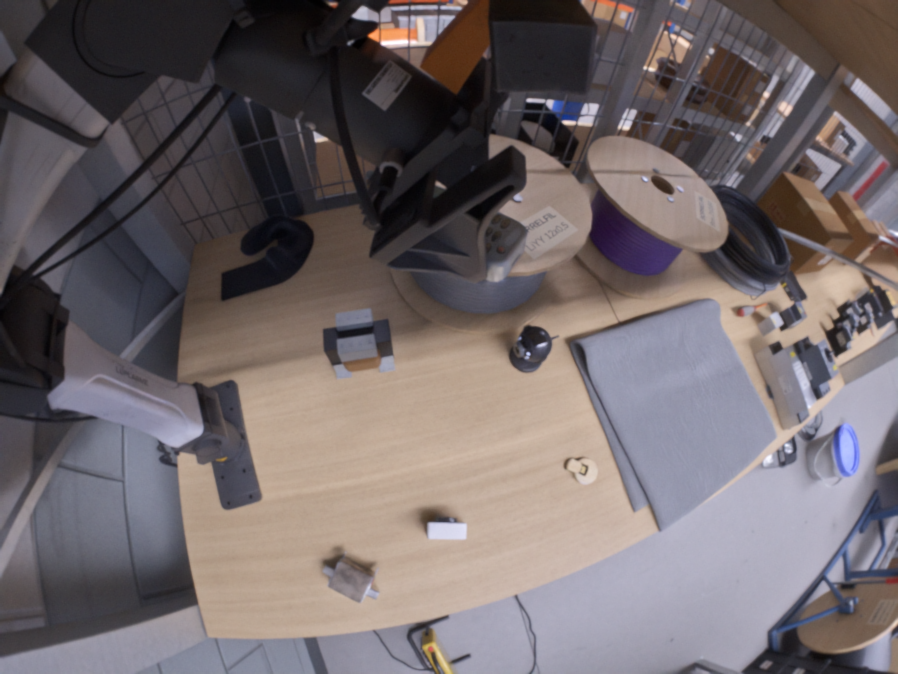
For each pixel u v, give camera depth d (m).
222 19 0.073
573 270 0.662
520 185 0.134
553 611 1.006
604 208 0.611
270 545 0.414
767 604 0.943
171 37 0.067
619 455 0.505
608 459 0.506
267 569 0.398
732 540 1.111
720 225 0.533
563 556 0.439
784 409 0.537
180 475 0.438
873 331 0.822
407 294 0.595
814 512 1.141
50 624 0.135
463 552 0.437
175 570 0.438
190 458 0.452
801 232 0.775
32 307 0.135
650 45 0.500
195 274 0.599
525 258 0.442
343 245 0.647
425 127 0.148
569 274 0.657
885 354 0.462
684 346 0.596
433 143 0.140
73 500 0.269
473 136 0.135
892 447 1.310
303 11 0.100
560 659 0.916
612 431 0.522
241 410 0.492
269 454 0.473
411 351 0.563
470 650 0.932
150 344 0.567
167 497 0.503
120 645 0.174
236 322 0.561
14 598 0.106
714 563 1.069
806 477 1.235
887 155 0.658
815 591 0.923
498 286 0.514
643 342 0.572
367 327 0.489
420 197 0.174
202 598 0.358
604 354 0.552
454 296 0.549
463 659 0.903
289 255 0.607
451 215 0.155
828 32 0.193
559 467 0.498
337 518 0.444
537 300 0.609
